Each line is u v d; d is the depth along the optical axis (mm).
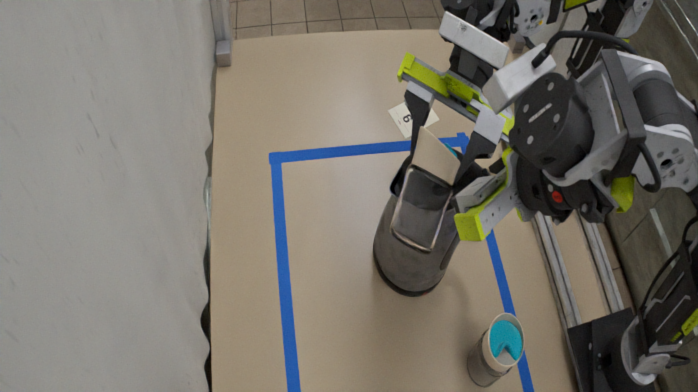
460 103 592
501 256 849
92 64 324
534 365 750
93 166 318
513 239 871
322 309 762
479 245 856
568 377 743
